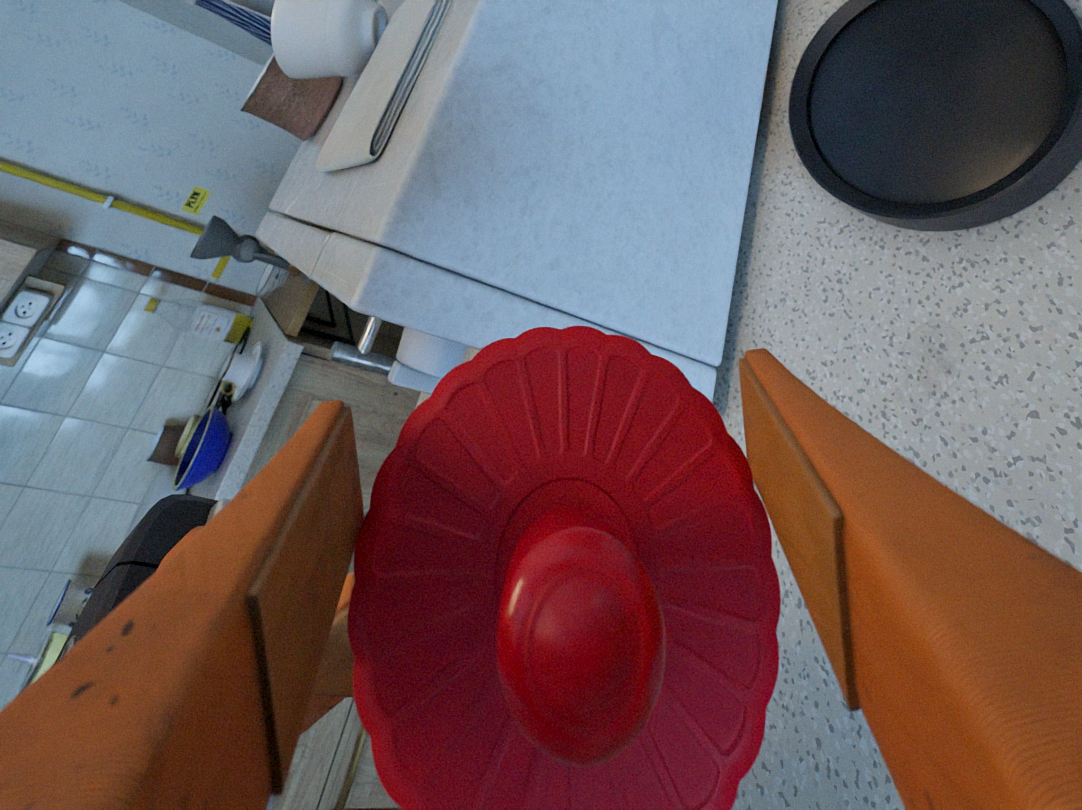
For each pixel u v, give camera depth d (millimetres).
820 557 64
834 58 436
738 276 428
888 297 339
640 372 92
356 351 393
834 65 433
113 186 1680
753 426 84
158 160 1752
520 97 355
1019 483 258
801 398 76
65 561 1448
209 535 64
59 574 1438
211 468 1211
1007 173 309
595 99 385
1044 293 284
